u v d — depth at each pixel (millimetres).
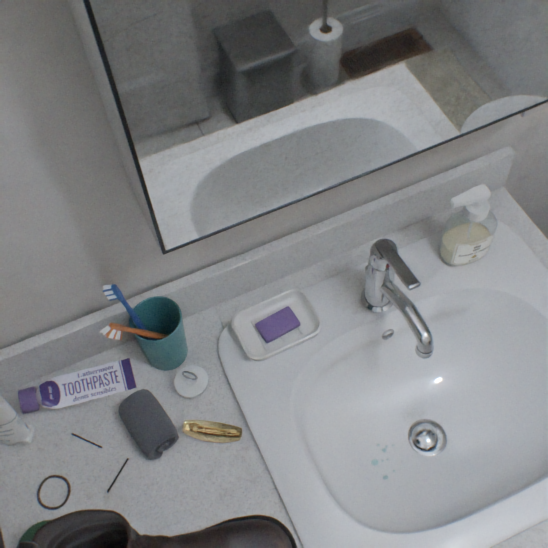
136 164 730
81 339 1085
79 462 1046
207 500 1010
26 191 858
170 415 1077
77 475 1037
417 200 1188
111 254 1008
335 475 1120
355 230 1177
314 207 1129
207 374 1109
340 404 1191
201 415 1075
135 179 792
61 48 735
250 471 1028
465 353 1230
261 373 1093
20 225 895
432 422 1200
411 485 1143
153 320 1103
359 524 975
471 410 1204
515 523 968
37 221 902
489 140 1196
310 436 1125
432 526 1050
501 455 1158
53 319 1066
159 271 1085
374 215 1167
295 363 1100
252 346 1111
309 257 1181
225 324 1154
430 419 1203
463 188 1221
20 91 753
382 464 1162
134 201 946
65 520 830
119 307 1079
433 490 1135
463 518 975
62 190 879
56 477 1034
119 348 1139
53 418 1083
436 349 1230
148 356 1082
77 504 1016
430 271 1177
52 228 922
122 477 1032
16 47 715
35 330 1069
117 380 1107
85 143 839
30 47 721
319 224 1144
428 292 1156
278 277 1188
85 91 785
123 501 1015
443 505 1107
